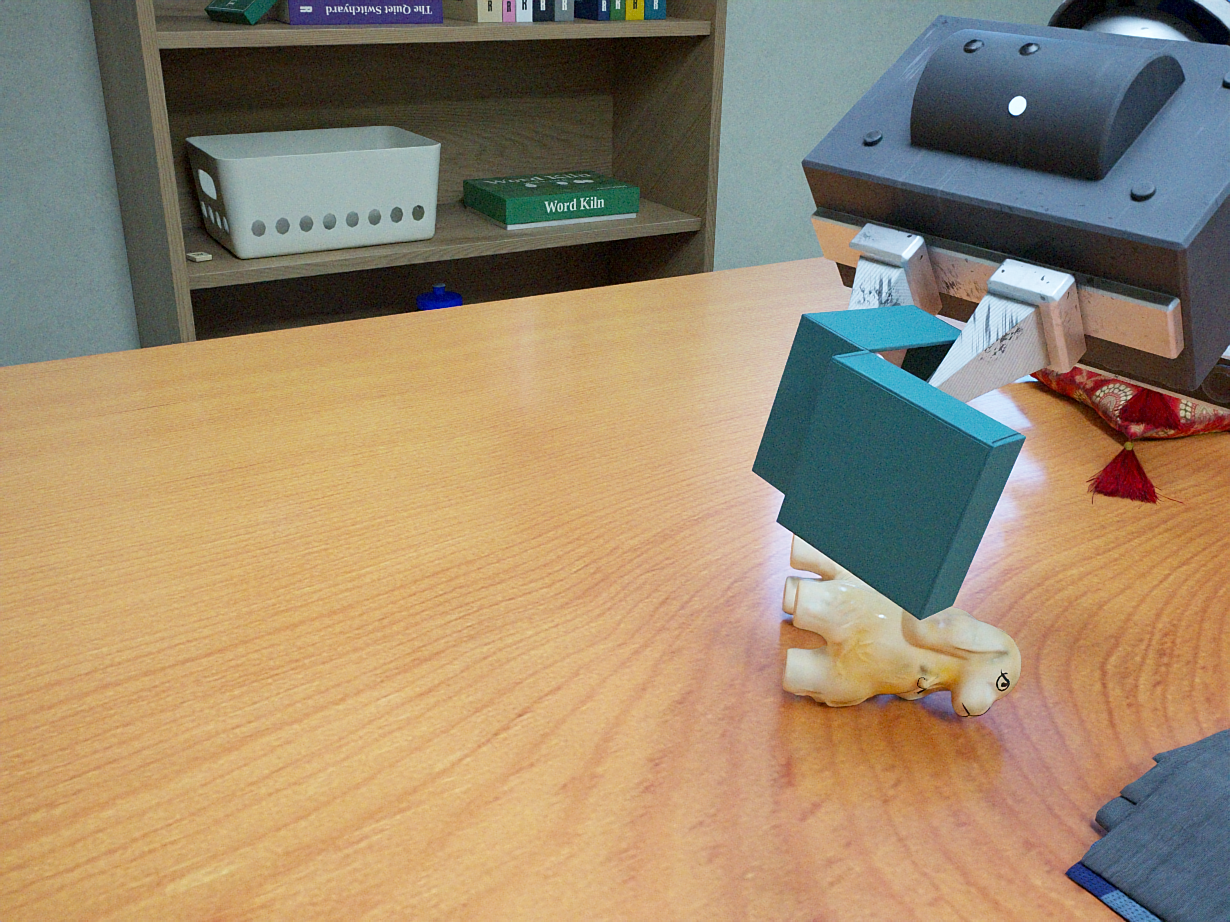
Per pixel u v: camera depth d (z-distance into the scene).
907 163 0.381
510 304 1.085
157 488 0.717
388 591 0.610
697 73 1.798
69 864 0.430
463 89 1.875
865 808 0.465
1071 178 0.348
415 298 1.957
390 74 1.809
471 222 1.801
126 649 0.557
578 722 0.512
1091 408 0.869
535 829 0.450
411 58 1.816
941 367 0.353
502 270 2.019
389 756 0.488
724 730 0.508
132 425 0.806
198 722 0.507
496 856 0.437
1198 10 0.408
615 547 0.658
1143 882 0.419
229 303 1.806
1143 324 0.341
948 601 0.323
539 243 1.730
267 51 1.709
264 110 1.735
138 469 0.741
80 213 1.678
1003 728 0.514
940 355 0.374
